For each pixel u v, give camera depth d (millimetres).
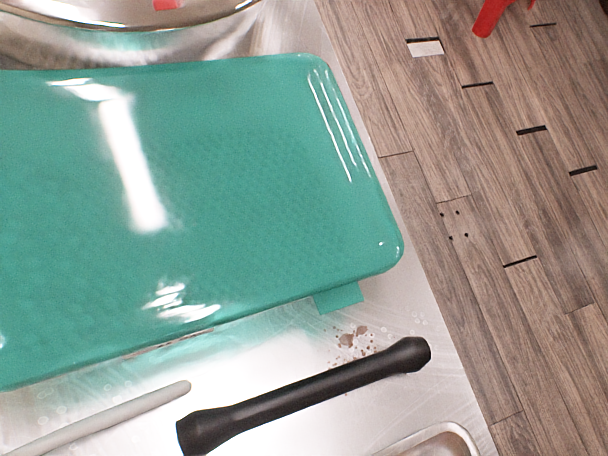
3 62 439
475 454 446
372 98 1543
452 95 1653
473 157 1602
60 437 340
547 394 1421
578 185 1713
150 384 396
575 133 1786
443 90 1647
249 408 390
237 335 428
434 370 477
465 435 448
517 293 1495
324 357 446
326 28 1567
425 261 1426
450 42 1723
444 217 1494
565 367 1468
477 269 1475
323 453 421
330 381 415
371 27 1628
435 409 465
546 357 1458
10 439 361
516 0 1899
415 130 1559
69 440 344
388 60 1609
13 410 366
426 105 1604
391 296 486
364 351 460
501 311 1457
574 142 1770
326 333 453
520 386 1400
